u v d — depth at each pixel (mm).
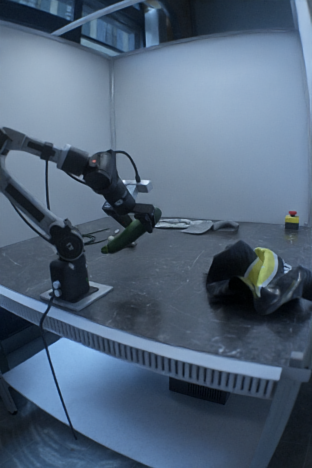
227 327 504
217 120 1408
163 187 1642
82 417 890
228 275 679
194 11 2890
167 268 835
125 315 569
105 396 1017
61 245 593
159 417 901
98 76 1550
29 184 1230
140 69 1548
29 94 1150
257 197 1394
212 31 2864
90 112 1536
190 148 1514
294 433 919
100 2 1987
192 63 1393
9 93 1052
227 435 782
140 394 1032
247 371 378
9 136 532
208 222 1409
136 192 738
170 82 1481
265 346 430
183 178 1571
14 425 1006
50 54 1205
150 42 2443
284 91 1203
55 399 975
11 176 565
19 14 1344
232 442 747
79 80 1420
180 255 950
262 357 402
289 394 384
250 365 391
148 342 477
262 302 576
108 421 878
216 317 544
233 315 546
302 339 431
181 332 499
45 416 1104
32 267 865
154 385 1087
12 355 1577
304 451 802
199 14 2872
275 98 1234
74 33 1805
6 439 906
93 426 848
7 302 662
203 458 694
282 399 400
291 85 1177
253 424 814
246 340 455
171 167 1592
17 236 1193
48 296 637
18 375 1097
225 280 625
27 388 1019
